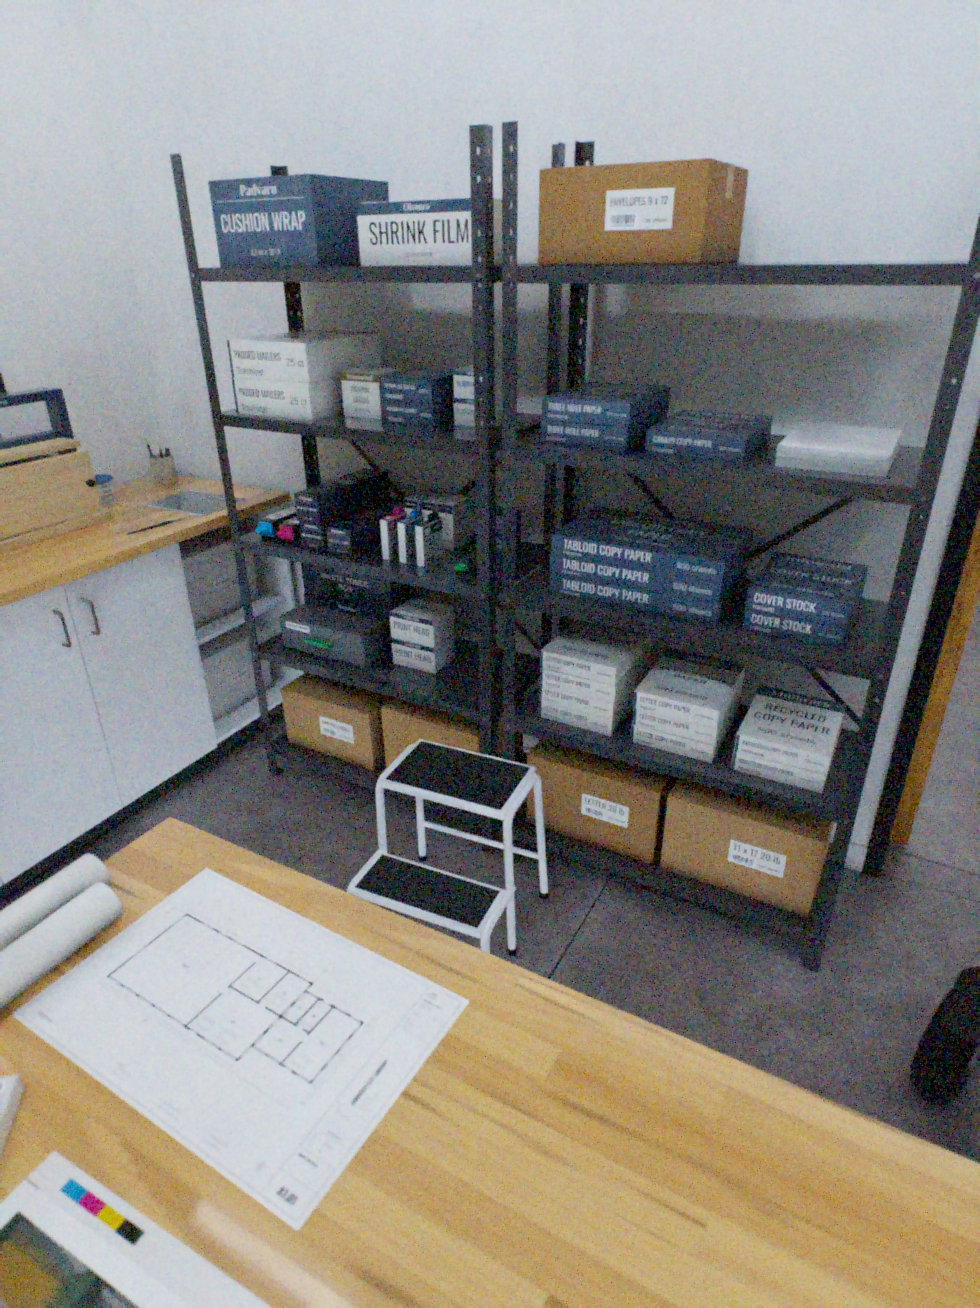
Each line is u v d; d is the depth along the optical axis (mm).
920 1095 1763
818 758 1891
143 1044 862
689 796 2130
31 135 2478
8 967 897
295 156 2378
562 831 2374
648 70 1850
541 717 2250
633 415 1807
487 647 2171
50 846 2350
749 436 1708
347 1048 854
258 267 2047
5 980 889
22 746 2205
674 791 2151
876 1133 766
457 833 2340
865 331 1846
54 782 2316
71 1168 745
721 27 1751
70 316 2705
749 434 1716
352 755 2709
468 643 2683
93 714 2382
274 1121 783
